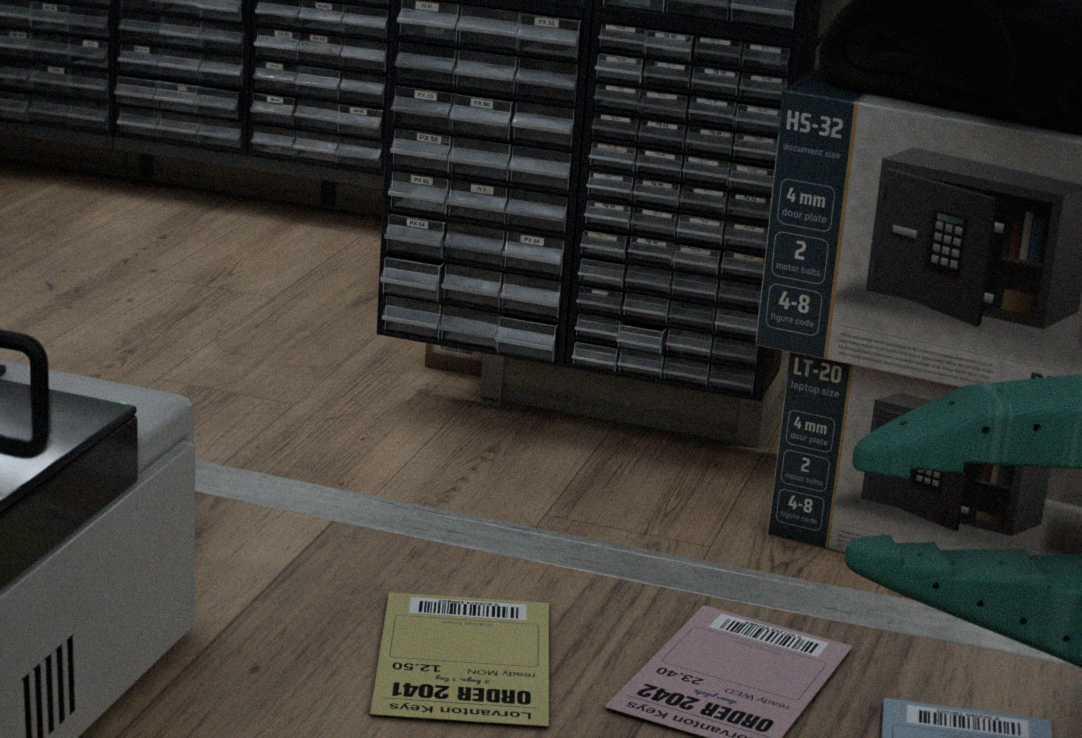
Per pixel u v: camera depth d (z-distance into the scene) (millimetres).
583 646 868
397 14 3025
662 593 919
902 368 2729
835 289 2733
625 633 881
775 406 3363
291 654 843
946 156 2615
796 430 2865
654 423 3281
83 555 736
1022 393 389
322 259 3977
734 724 809
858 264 2708
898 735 809
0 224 4056
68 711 743
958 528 2806
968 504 2789
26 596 698
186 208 4237
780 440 2880
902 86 2663
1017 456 386
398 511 981
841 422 2833
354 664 839
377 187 4092
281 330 3588
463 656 847
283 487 998
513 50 2993
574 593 913
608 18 2930
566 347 3121
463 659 845
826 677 850
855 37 2693
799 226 2725
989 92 2603
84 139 4259
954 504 2798
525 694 821
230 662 832
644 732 804
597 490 3040
